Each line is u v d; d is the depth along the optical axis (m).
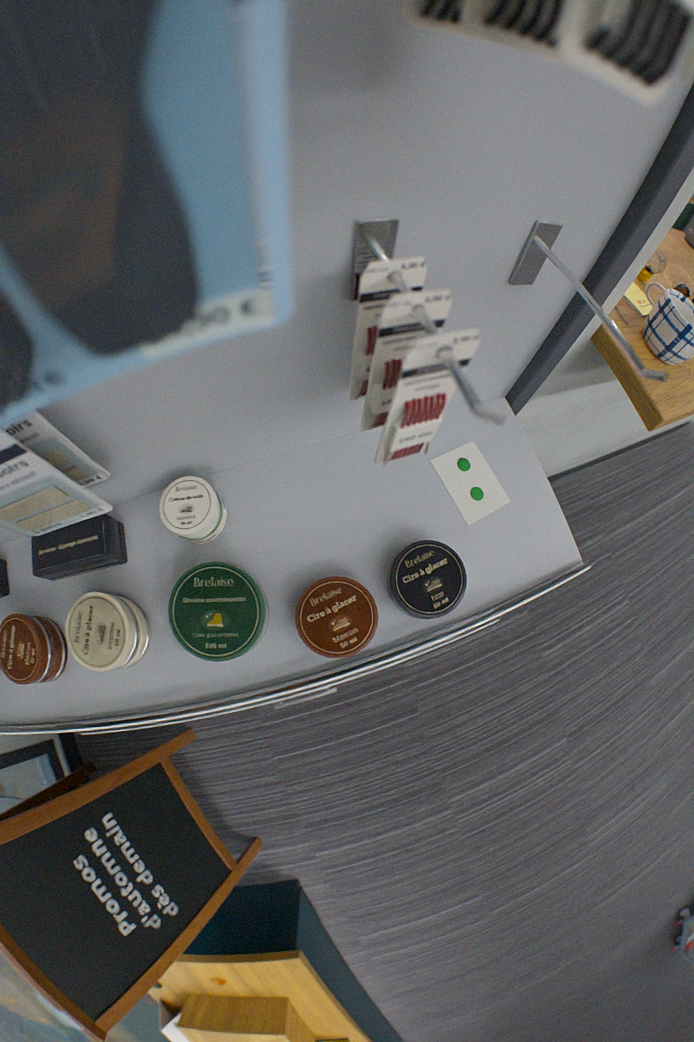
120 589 0.333
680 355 0.332
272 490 0.374
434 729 1.058
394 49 0.076
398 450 0.236
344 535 0.361
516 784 0.972
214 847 0.727
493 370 0.359
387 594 0.342
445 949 0.674
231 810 0.931
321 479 0.380
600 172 0.140
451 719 1.069
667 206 0.147
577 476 1.393
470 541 0.362
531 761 1.002
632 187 0.149
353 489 0.377
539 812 0.921
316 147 0.119
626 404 0.748
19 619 0.269
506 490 0.383
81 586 0.331
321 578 0.346
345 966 0.601
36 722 0.272
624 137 0.111
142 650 0.300
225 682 0.308
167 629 0.322
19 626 0.266
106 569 0.339
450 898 0.792
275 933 0.545
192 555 0.349
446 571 0.327
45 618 0.305
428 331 0.158
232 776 0.979
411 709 1.083
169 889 0.504
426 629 0.332
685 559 1.271
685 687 1.058
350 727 1.059
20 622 0.268
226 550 0.352
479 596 0.343
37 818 0.392
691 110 0.069
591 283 0.240
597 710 1.058
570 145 0.123
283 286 0.089
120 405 0.235
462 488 0.380
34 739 0.773
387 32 0.068
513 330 0.298
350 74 0.087
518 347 0.328
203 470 0.367
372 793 0.975
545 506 0.378
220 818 0.916
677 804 0.838
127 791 0.651
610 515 1.337
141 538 0.352
